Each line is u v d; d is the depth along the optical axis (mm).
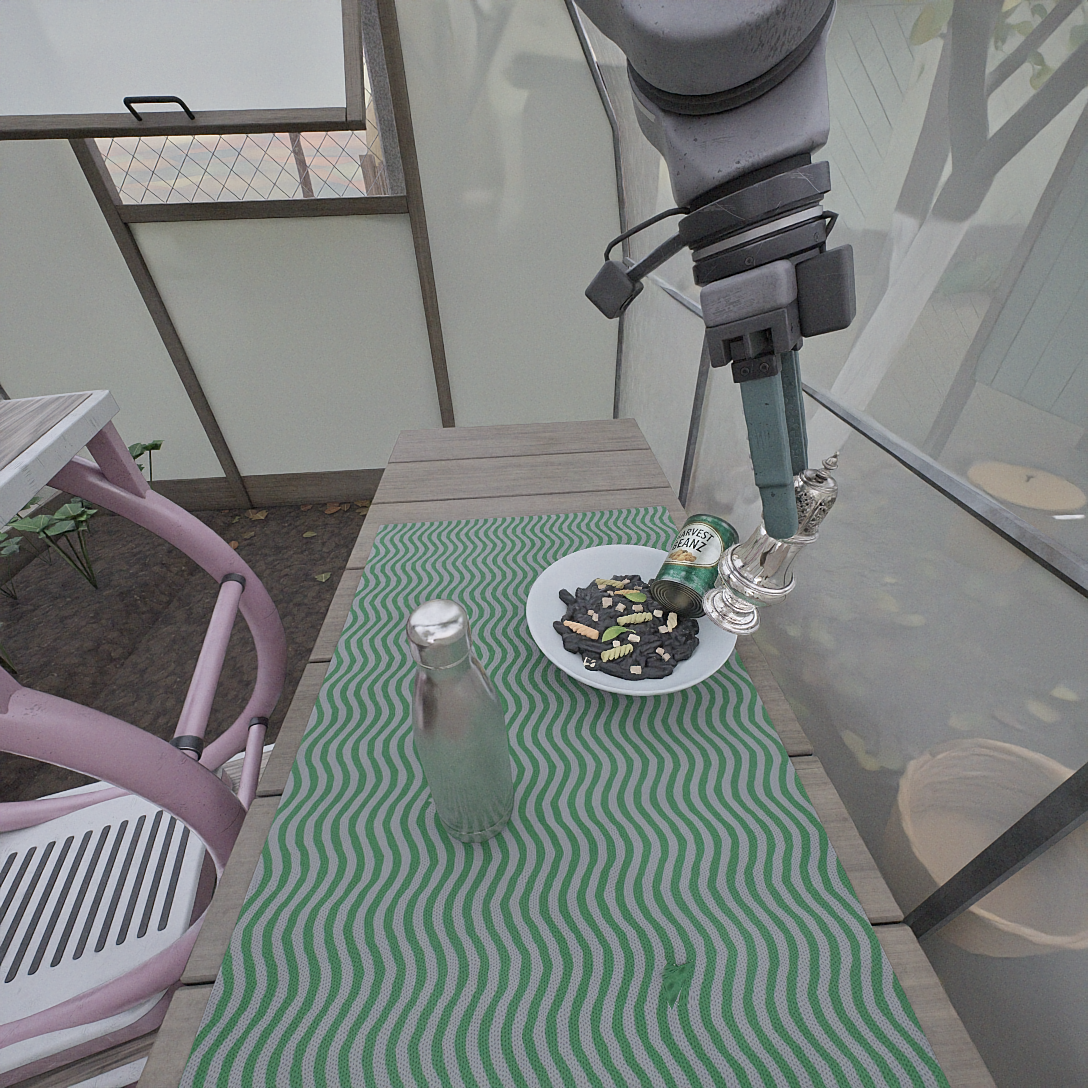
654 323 1430
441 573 740
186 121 1166
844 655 667
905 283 492
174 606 1760
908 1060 327
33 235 1636
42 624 1580
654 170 1224
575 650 581
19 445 469
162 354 1876
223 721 1378
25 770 1261
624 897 404
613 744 511
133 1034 716
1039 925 438
